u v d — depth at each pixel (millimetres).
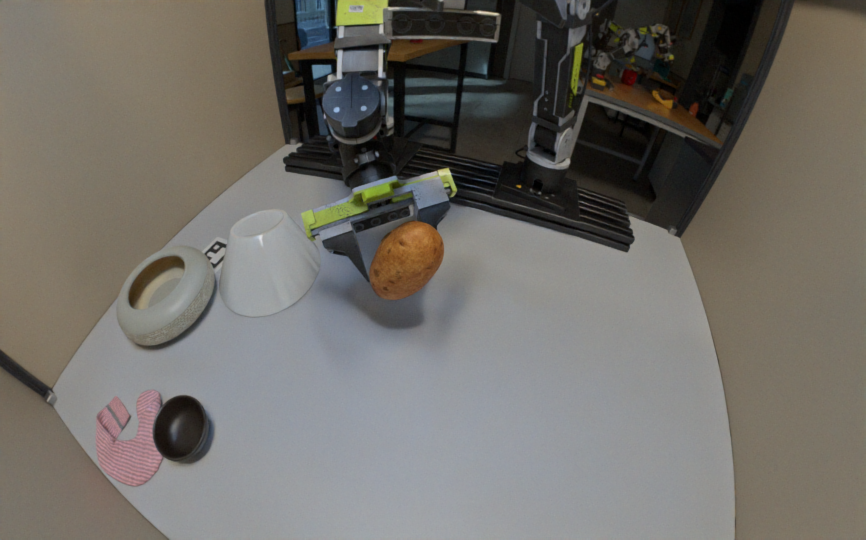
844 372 179
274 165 759
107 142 335
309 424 359
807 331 258
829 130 211
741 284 431
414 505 310
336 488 313
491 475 337
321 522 285
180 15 349
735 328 426
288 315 461
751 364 363
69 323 335
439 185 364
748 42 1282
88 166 314
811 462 187
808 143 261
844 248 203
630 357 453
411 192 370
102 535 135
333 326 456
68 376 320
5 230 186
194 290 407
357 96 290
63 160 262
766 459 265
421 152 754
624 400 405
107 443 266
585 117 3690
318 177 720
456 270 547
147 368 368
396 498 313
